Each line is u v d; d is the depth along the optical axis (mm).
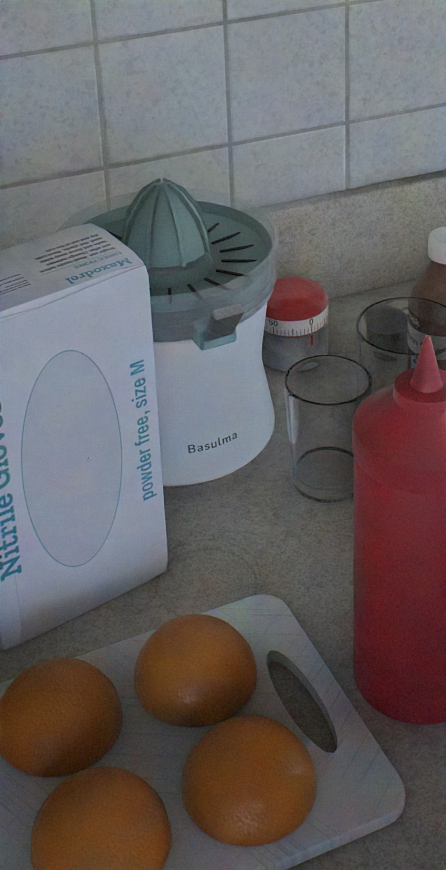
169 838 703
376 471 721
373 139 1183
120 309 805
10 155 1062
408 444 713
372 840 714
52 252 816
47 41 1038
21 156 1066
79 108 1069
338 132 1167
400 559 735
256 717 745
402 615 751
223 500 968
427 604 744
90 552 854
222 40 1093
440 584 739
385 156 1194
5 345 765
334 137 1167
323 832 710
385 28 1145
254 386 988
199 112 1110
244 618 851
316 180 1177
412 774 751
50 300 774
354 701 799
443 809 730
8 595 827
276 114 1137
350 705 785
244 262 972
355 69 1149
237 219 1024
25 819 722
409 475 709
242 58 1106
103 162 1095
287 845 703
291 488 978
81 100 1067
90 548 853
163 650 788
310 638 846
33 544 825
